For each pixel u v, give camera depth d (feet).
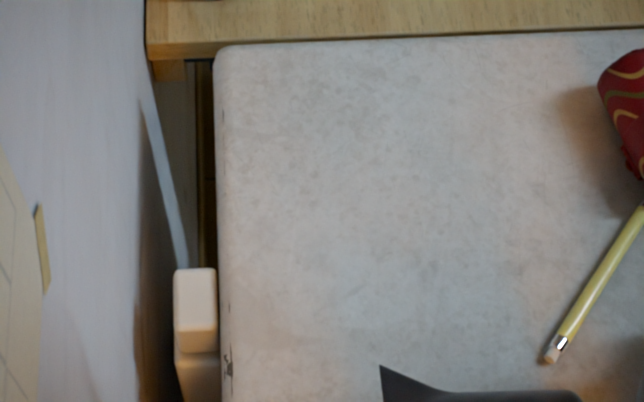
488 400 1.943
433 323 2.263
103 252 2.004
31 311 1.332
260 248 2.332
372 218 2.372
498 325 2.264
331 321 2.259
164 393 3.090
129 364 2.315
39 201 1.434
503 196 2.406
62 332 1.556
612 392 2.204
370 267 2.318
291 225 2.359
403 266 2.321
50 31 1.571
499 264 2.329
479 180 2.423
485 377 2.211
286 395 2.183
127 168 2.444
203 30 2.958
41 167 1.458
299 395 2.184
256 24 2.972
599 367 2.228
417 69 2.556
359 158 2.441
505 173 2.433
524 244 2.353
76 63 1.793
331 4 3.010
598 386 2.209
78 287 1.711
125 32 2.530
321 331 2.248
